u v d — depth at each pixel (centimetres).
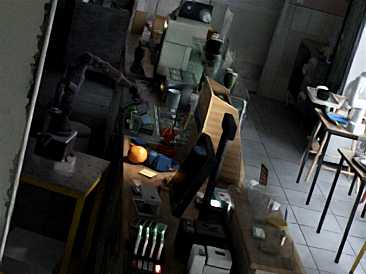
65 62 933.6
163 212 426.9
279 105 1071.3
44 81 908.8
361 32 842.1
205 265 362.7
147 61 715.6
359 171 640.7
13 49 225.2
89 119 828.5
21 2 221.4
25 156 479.8
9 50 225.2
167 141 505.9
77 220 459.6
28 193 631.4
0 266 484.3
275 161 854.4
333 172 869.3
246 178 784.9
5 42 224.5
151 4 1047.0
